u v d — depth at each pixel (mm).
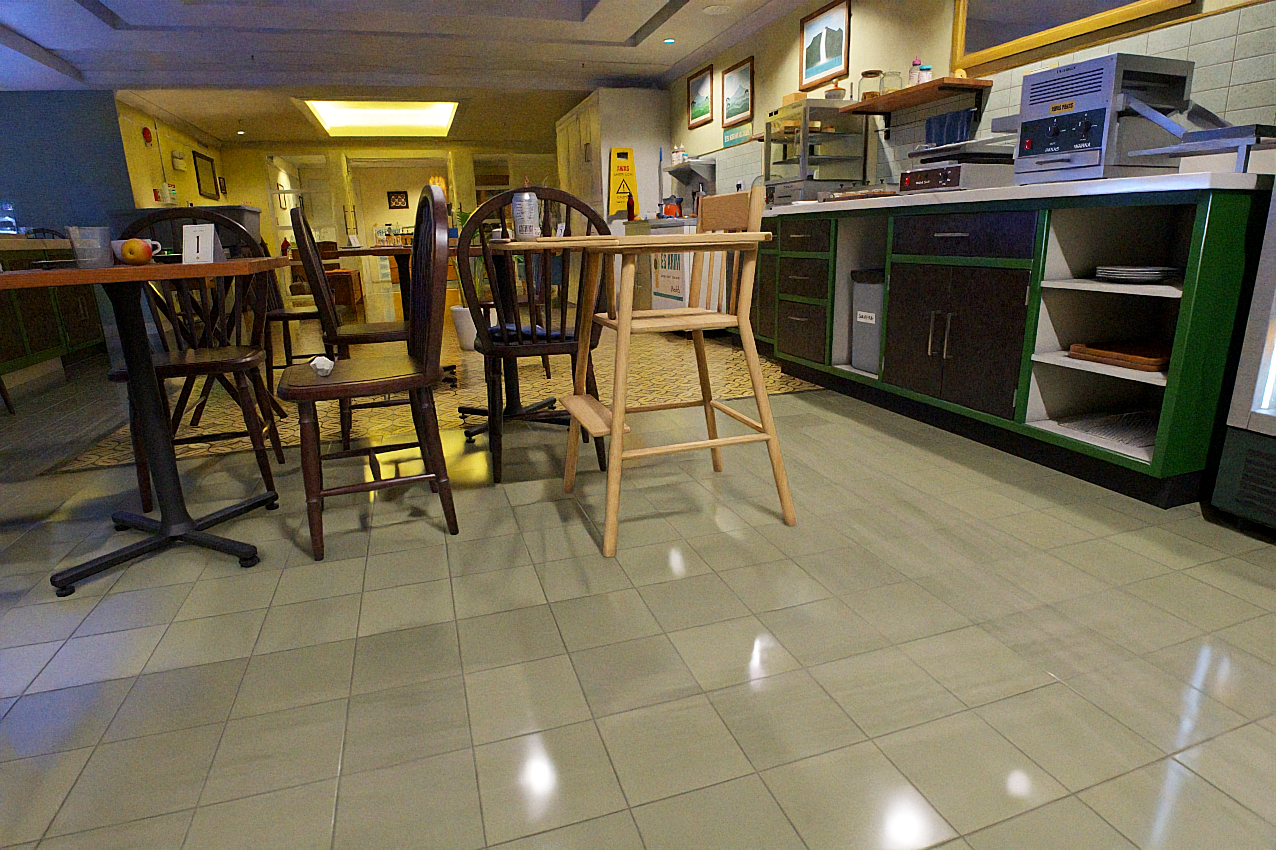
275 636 1392
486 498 2116
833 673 1228
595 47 5392
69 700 1195
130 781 1007
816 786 975
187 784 1001
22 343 4303
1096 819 894
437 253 1617
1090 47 2471
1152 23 2248
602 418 1768
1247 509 1657
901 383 2818
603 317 1853
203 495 2207
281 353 5139
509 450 2590
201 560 1742
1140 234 2223
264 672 1273
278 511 2056
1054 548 1671
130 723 1135
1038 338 2197
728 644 1327
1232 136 1667
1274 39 1917
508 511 2011
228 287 2639
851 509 1950
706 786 983
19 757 1054
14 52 4283
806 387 3483
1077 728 1064
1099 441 2054
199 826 926
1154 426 2128
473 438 2719
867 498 2026
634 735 1090
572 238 1487
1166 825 877
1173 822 881
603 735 1092
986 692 1160
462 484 2244
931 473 2215
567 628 1399
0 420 3322
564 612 1459
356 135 9577
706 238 1597
